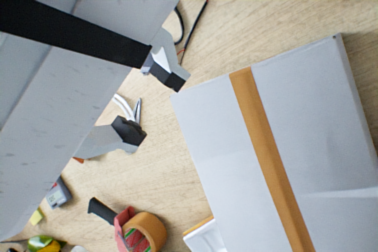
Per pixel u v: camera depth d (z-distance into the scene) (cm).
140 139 18.7
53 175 15.0
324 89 32.8
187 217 67.0
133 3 12.3
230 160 40.8
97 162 76.6
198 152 43.0
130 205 75.1
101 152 17.2
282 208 39.0
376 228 34.3
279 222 39.9
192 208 65.6
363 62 42.7
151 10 13.0
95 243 87.1
